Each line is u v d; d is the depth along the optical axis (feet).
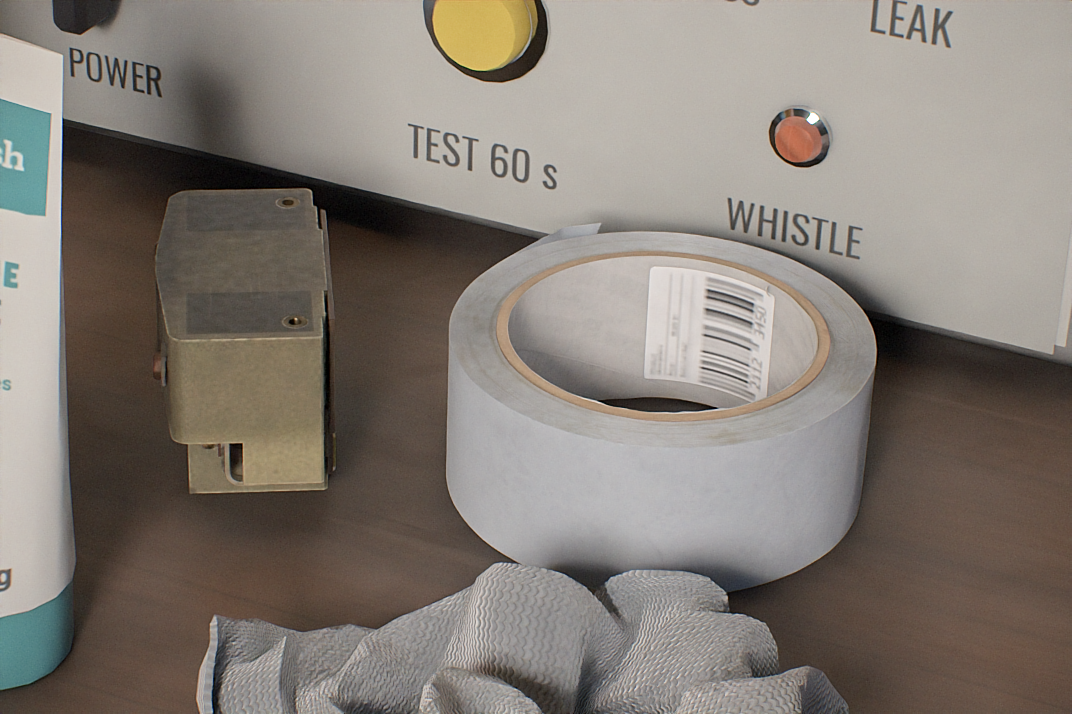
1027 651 2.353
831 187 2.688
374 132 2.873
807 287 2.561
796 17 2.624
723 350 2.626
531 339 2.571
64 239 2.903
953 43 2.572
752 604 2.398
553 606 2.136
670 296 2.616
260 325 2.373
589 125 2.767
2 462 2.157
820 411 2.384
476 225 2.957
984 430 2.646
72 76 2.998
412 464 2.566
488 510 2.444
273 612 2.367
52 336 2.114
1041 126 2.572
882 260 2.701
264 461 2.413
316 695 2.101
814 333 2.498
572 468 2.359
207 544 2.448
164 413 2.626
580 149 2.783
